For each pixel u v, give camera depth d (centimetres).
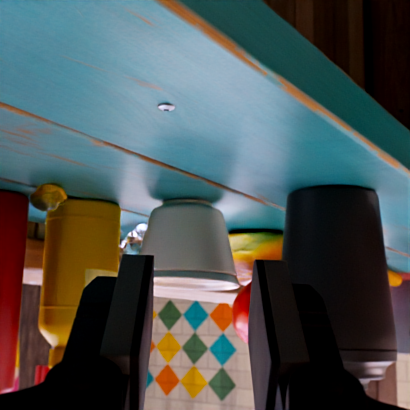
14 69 26.6
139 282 12.7
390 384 151.1
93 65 26.0
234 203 53.0
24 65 26.2
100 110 31.4
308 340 11.9
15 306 49.5
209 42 23.7
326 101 31.4
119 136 35.5
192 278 47.9
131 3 21.0
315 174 42.7
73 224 51.6
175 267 48.3
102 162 41.1
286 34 28.2
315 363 10.5
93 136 35.8
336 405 9.7
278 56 27.4
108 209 53.0
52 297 50.9
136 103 30.3
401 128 41.6
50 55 25.2
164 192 49.5
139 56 25.1
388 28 159.9
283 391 10.6
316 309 12.8
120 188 48.5
